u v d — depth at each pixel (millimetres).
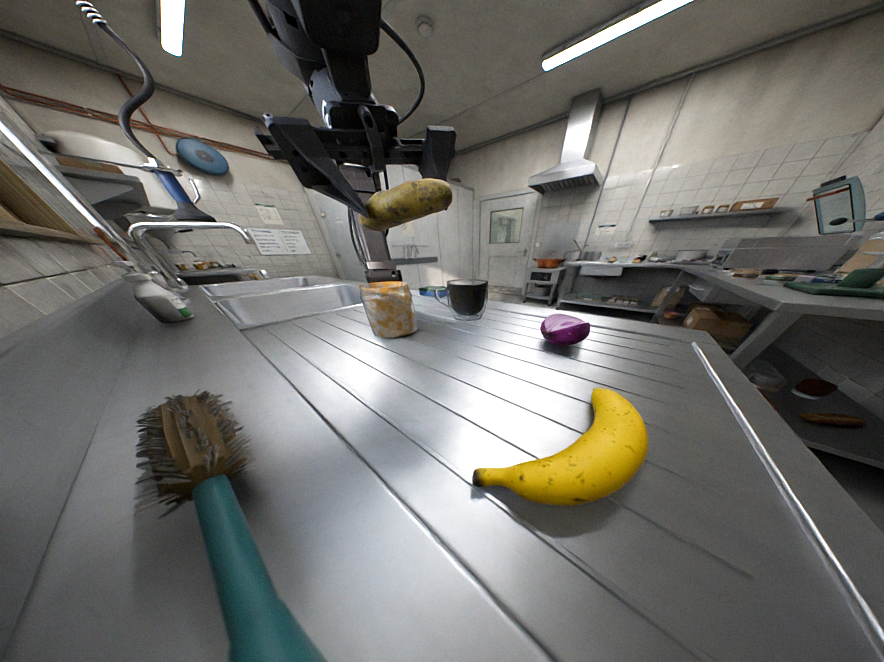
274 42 161
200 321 446
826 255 1197
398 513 115
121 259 900
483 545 106
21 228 284
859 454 690
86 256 547
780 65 1579
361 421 184
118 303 418
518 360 282
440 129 181
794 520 114
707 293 1146
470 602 86
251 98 2052
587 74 1819
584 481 108
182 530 109
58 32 1422
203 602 87
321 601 87
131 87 1792
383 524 111
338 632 79
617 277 2837
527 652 75
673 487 130
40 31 1415
